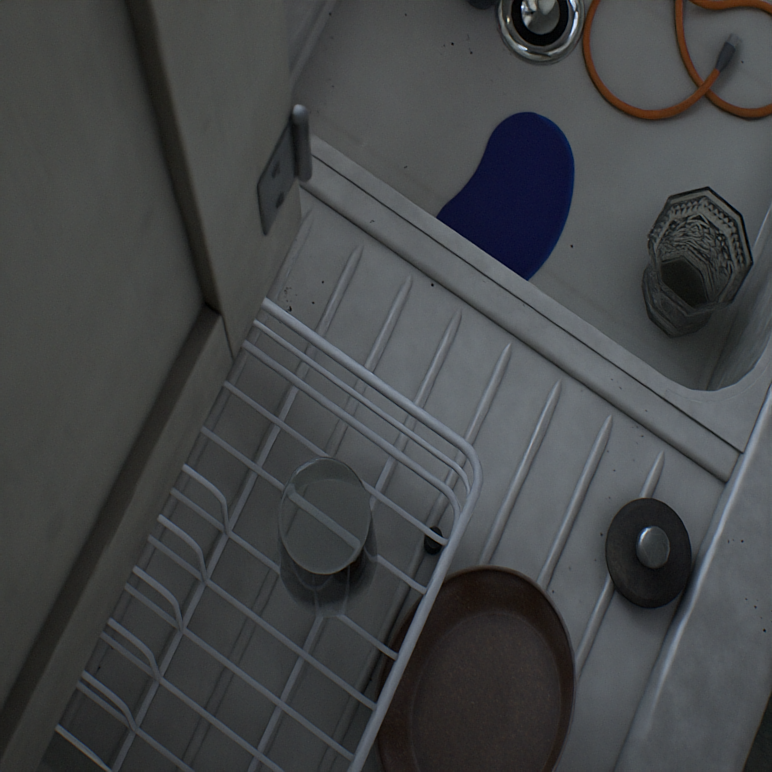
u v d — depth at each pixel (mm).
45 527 508
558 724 1031
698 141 1423
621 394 1146
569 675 1031
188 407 593
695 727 1078
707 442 1137
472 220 1399
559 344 1155
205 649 1076
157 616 1108
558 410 1148
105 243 451
